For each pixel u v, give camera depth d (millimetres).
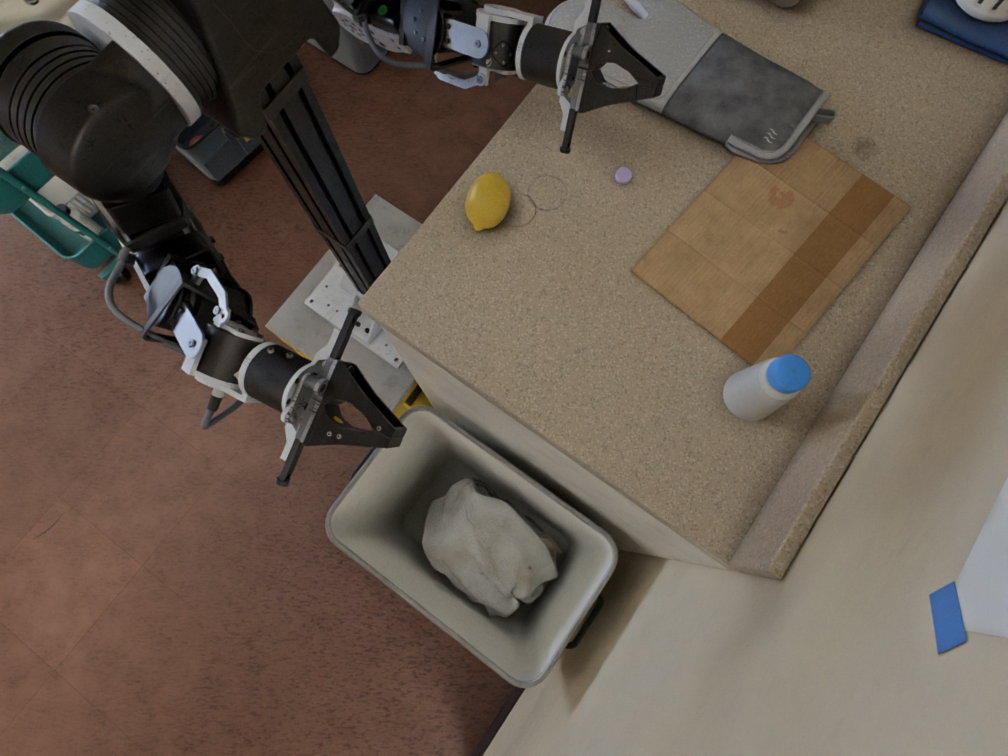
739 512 654
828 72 790
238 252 1734
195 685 1453
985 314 519
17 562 1532
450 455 1495
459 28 645
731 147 752
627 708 696
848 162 757
